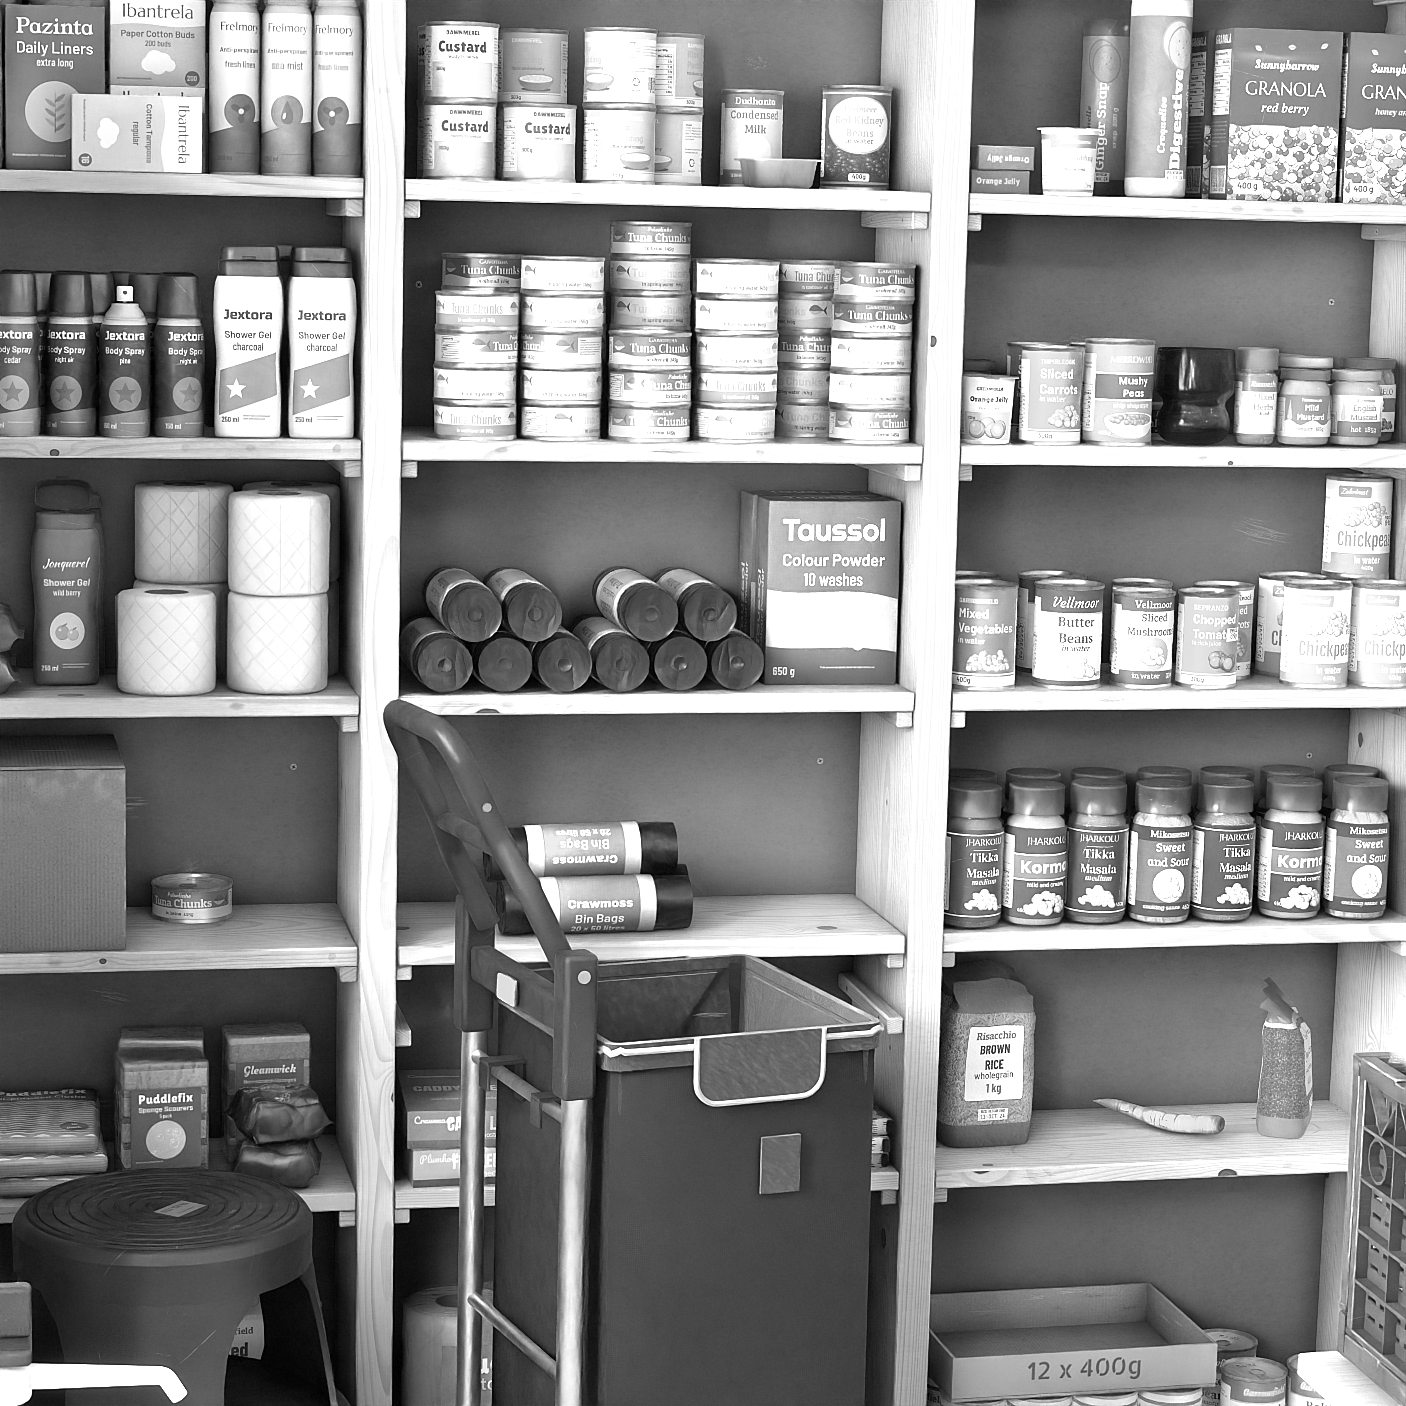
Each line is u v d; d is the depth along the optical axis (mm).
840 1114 3163
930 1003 3534
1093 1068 3828
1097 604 3533
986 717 3738
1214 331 3725
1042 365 3479
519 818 3645
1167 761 3791
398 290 3305
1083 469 3718
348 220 3448
